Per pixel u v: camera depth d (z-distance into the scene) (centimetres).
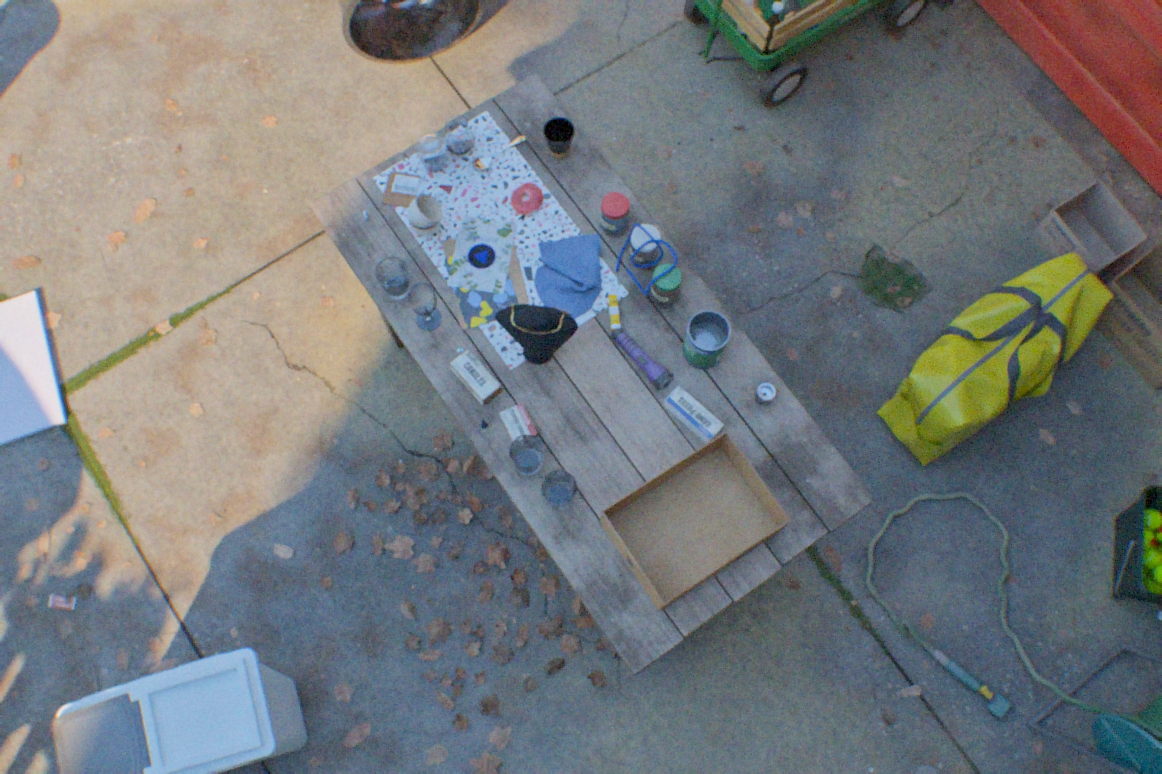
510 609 338.9
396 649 334.4
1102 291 341.0
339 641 334.9
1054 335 338.6
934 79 402.9
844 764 325.3
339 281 373.2
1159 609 341.1
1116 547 345.1
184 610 337.0
